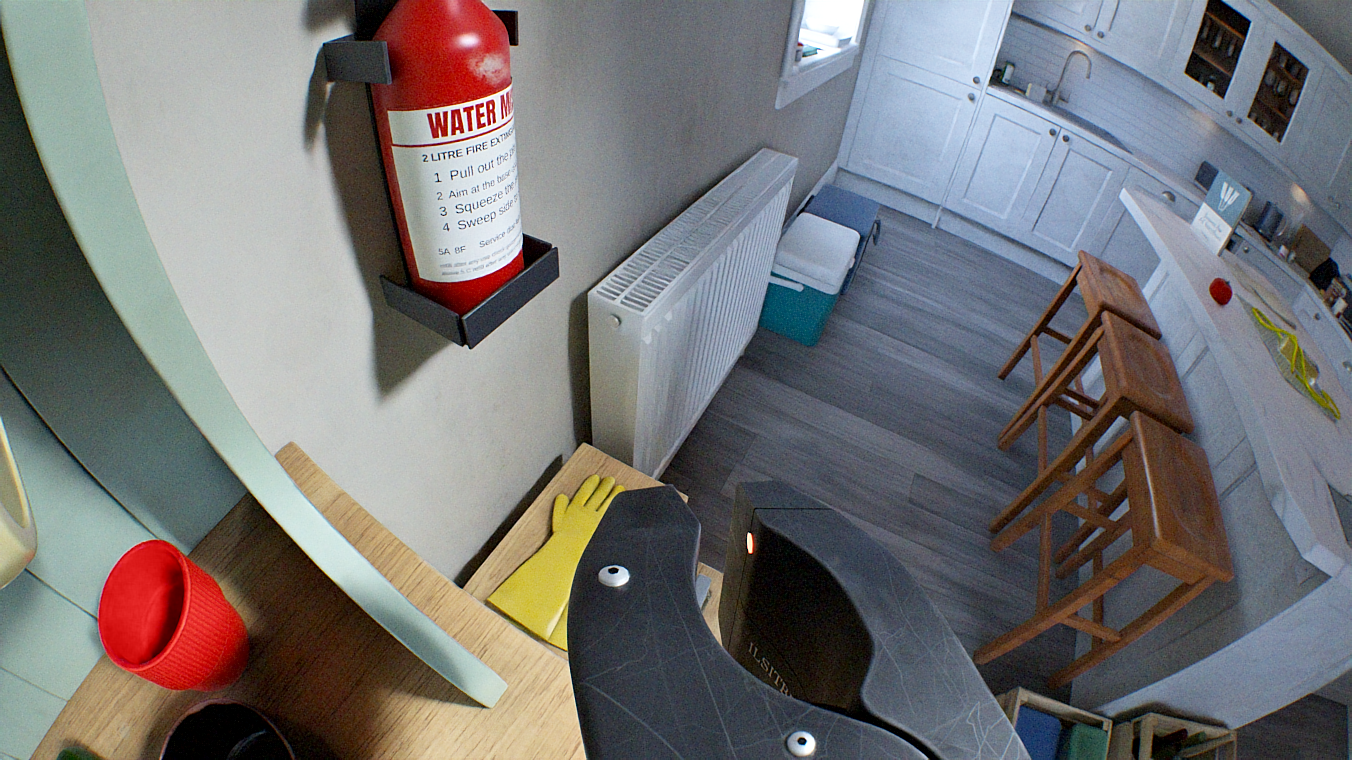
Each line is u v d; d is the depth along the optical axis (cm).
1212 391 89.0
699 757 5.9
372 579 21.1
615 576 9.3
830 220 194.8
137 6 14.0
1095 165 200.9
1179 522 63.8
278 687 23.5
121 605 17.3
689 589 9.1
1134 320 113.2
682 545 10.6
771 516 11.9
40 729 11.6
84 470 18.4
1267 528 55.0
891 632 7.9
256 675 23.6
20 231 11.4
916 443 158.2
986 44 197.1
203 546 28.8
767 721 6.4
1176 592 67.2
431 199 34.7
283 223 31.9
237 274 29.6
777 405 164.9
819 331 181.3
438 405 59.4
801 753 5.9
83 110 5.2
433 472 63.1
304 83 28.1
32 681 12.3
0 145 8.5
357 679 25.4
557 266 48.6
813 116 181.9
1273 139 136.6
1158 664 70.6
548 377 82.6
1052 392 134.2
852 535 10.8
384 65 26.1
